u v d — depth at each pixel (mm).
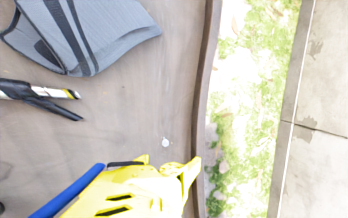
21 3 132
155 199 105
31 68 151
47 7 136
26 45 144
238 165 1247
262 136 1314
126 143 202
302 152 1224
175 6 192
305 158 1207
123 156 203
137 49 182
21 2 132
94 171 117
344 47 901
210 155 1074
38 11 135
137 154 215
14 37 141
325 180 1096
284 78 1270
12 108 151
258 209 1501
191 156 271
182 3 195
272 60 1142
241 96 1094
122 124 193
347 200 988
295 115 1241
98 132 181
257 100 1179
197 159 204
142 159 160
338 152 1013
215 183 1157
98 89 172
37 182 170
